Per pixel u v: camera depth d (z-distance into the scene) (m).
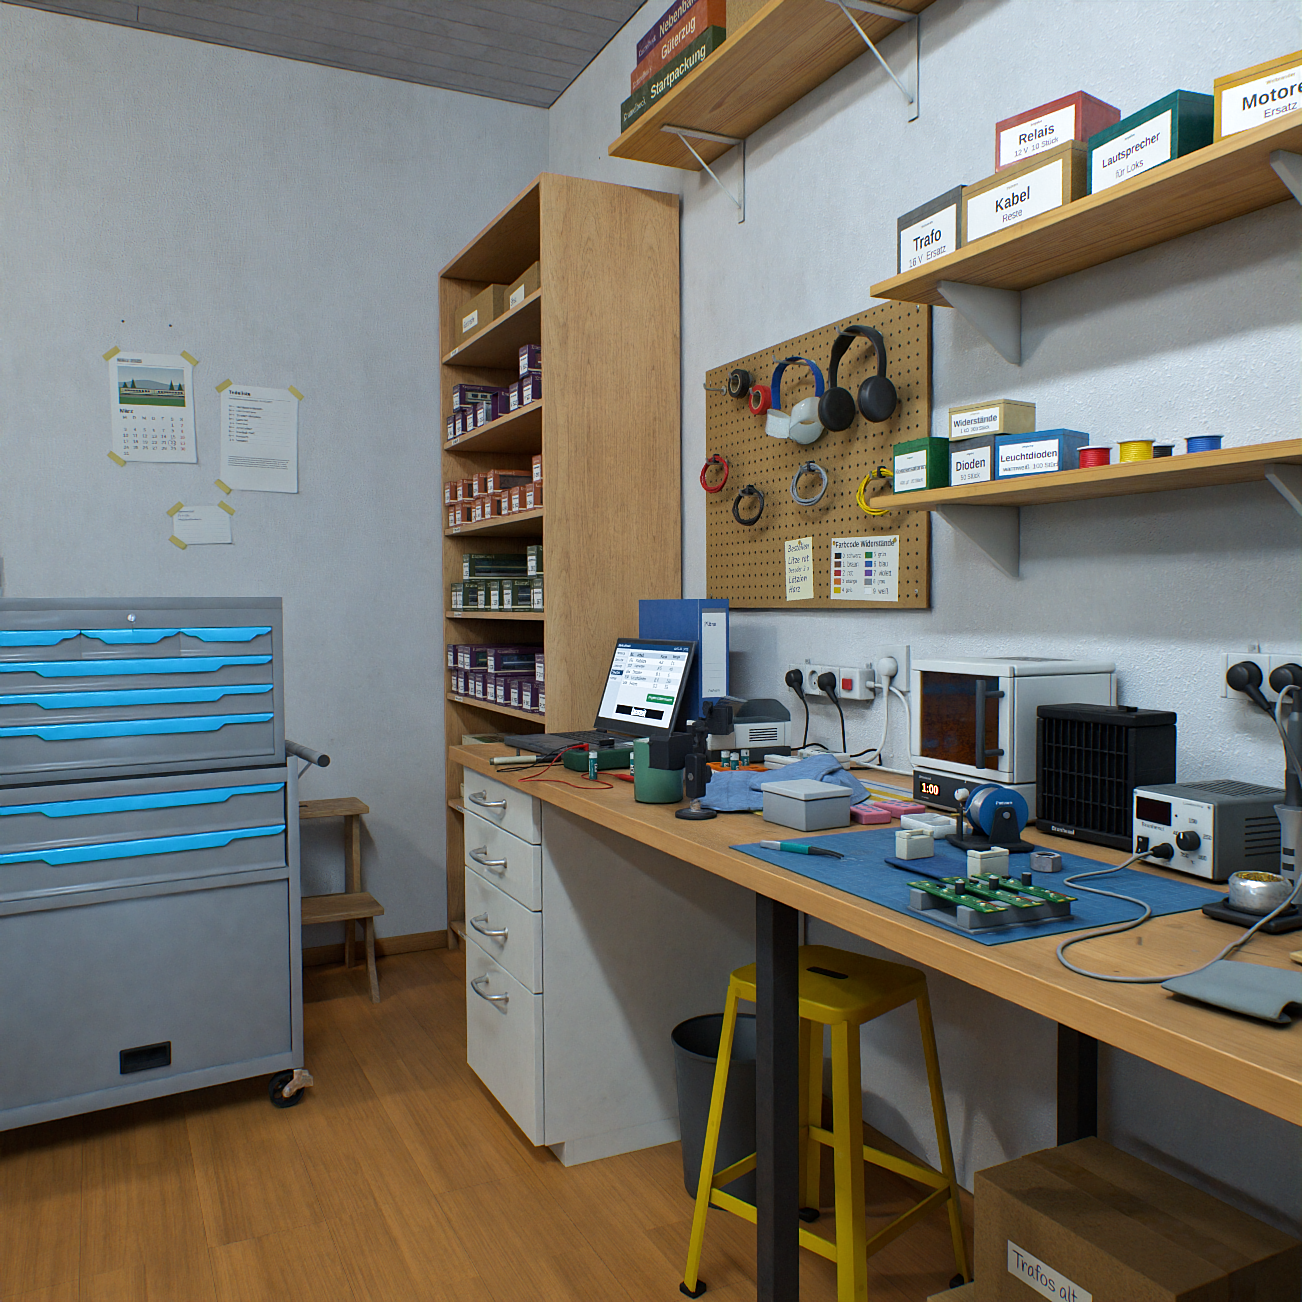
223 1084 2.558
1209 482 1.463
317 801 3.324
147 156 3.132
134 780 2.260
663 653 2.469
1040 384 1.780
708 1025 2.189
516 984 2.221
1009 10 1.822
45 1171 2.172
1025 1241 1.412
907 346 2.036
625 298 2.764
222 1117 2.394
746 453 2.545
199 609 2.373
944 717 1.751
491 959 2.360
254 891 2.398
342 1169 2.170
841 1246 1.582
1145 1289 1.258
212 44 3.194
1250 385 1.459
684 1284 1.774
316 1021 2.940
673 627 2.521
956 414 1.714
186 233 3.181
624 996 2.212
